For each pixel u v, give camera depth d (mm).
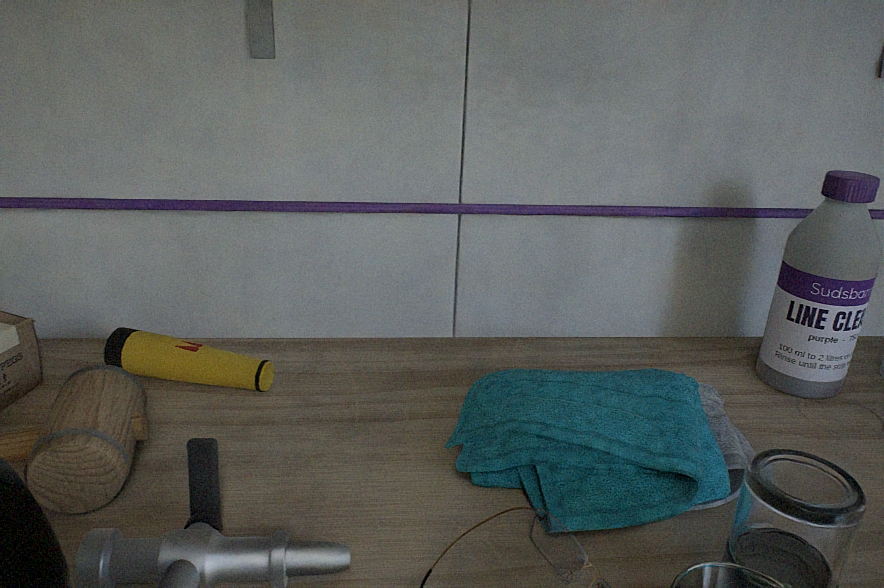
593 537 484
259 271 723
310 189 693
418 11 635
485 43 651
